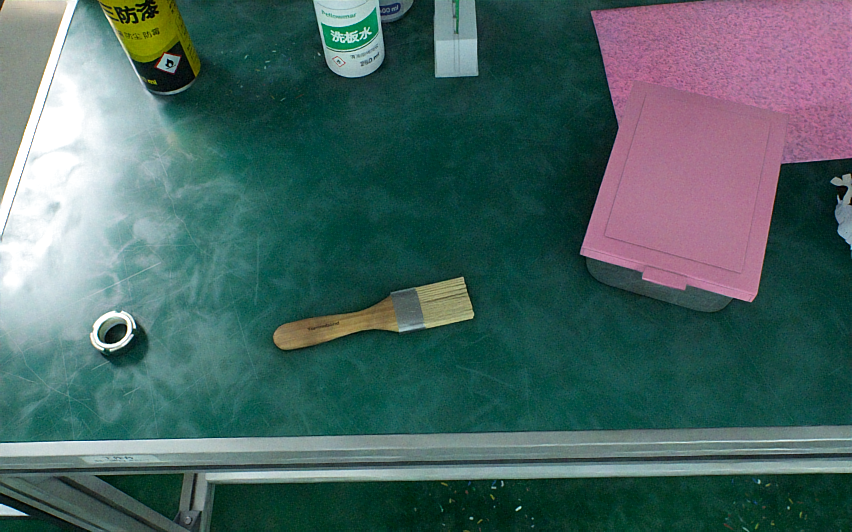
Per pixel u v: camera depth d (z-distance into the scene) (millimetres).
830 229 646
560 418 575
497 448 571
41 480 661
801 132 697
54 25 1670
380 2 778
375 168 705
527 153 705
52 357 624
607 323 613
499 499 1327
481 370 598
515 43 777
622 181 603
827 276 624
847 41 751
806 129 699
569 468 1110
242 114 748
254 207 690
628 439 565
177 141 735
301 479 1133
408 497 1337
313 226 676
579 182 685
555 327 614
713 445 567
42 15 1689
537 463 609
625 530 1290
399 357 608
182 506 1134
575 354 601
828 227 647
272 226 678
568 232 659
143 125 747
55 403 603
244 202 693
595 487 1329
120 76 783
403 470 1121
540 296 629
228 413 591
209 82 772
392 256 656
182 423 589
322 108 746
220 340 624
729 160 607
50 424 595
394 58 775
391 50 781
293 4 825
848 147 686
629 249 573
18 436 591
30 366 621
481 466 617
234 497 1353
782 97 719
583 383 588
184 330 630
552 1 805
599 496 1321
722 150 612
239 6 828
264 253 664
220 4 831
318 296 640
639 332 608
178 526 1023
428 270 647
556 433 570
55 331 636
